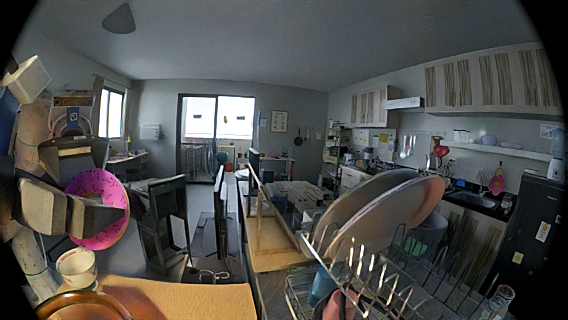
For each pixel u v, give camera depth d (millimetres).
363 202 322
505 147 856
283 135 4416
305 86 4186
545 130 483
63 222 69
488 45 892
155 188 1221
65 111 205
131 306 330
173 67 2875
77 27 935
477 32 834
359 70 2712
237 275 882
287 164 4547
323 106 4566
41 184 62
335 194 3634
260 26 1699
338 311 271
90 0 691
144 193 1227
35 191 54
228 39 1995
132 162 3211
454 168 1554
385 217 281
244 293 500
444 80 1388
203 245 1119
